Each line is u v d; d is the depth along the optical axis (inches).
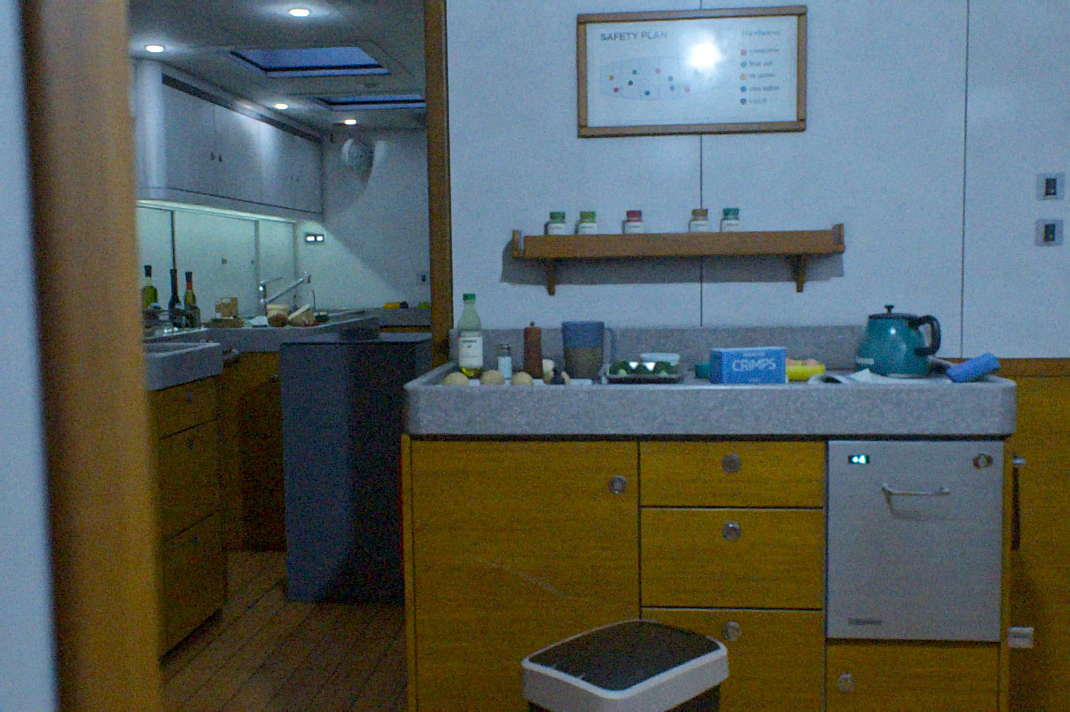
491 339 103.45
